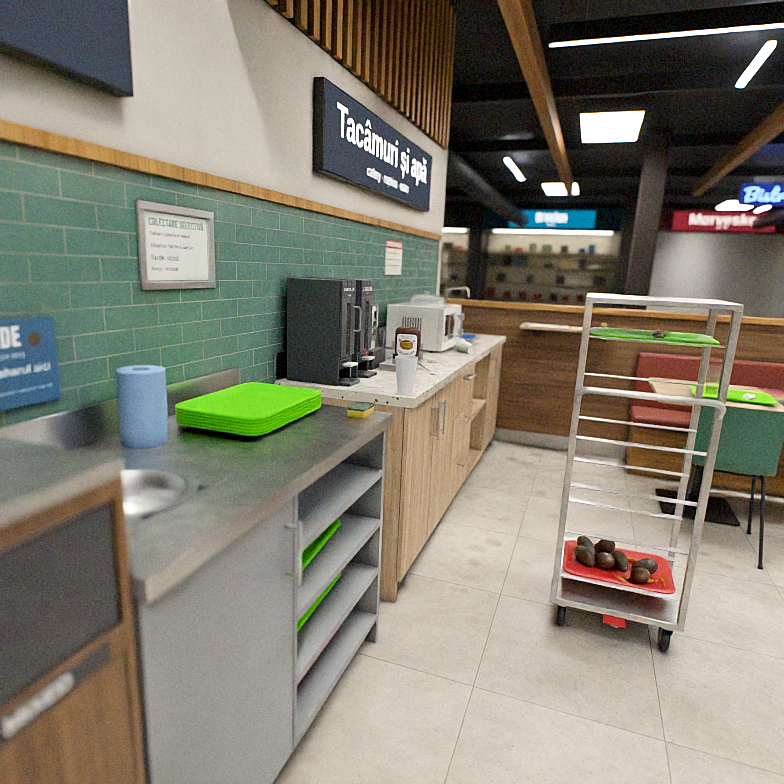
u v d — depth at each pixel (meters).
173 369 1.759
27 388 1.290
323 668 1.783
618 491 2.069
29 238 1.265
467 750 1.650
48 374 1.336
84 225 1.396
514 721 1.764
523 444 4.613
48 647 0.741
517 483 3.755
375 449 1.934
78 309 1.408
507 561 2.737
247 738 1.261
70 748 0.788
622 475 3.991
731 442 2.744
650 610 2.132
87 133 1.382
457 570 2.636
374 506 1.982
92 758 0.829
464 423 3.123
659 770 1.610
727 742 1.719
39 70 1.249
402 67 3.233
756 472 2.777
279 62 2.123
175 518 1.072
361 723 1.731
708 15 3.206
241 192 1.962
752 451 2.720
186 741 1.043
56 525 0.731
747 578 2.675
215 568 1.066
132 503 1.294
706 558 2.851
